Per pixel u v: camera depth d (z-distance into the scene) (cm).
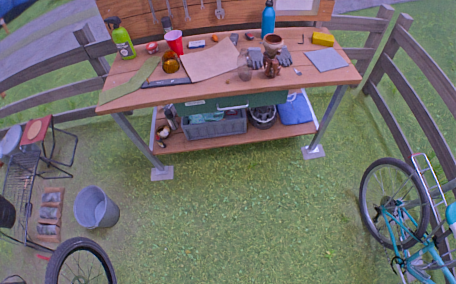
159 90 89.8
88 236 118.5
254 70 97.6
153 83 90.3
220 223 133.0
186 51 105.6
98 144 161.9
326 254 121.9
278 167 156.7
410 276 107.4
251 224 133.3
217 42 108.3
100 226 112.2
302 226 132.8
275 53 82.4
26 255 95.4
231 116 147.9
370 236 127.3
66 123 170.9
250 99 99.3
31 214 117.7
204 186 147.0
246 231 130.7
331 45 110.0
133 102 85.8
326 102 193.4
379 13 139.5
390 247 104.5
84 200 116.9
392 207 100.6
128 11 89.4
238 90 90.7
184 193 143.4
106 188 140.9
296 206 140.6
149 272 111.2
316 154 162.8
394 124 159.5
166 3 89.6
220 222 133.4
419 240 82.0
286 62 100.1
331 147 166.9
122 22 93.3
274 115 144.8
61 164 139.7
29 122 122.9
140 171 150.8
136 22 95.9
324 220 134.9
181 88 90.5
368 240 125.8
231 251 123.1
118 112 92.7
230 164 157.1
